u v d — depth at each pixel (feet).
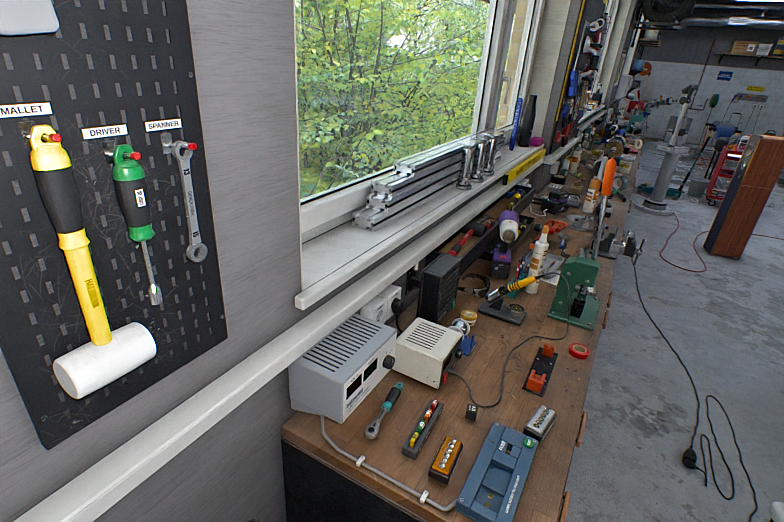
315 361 3.126
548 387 4.022
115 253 1.805
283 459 3.542
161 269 2.019
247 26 2.123
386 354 3.487
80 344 1.781
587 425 7.738
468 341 4.527
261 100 2.330
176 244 2.052
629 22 18.451
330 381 2.991
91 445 2.013
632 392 8.605
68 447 1.916
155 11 1.674
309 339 3.082
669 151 18.177
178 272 2.106
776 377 9.345
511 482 2.983
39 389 1.687
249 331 2.770
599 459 7.087
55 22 1.302
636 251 6.721
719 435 7.730
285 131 2.554
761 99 35.585
